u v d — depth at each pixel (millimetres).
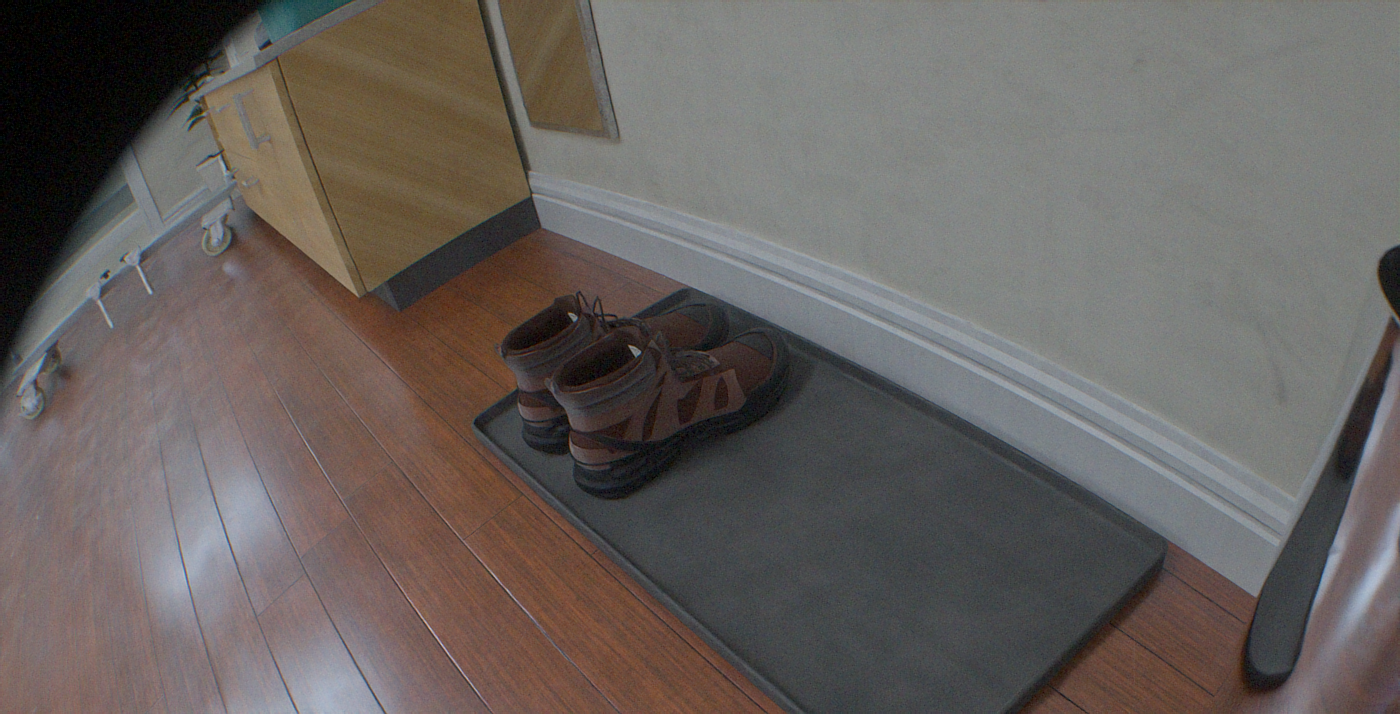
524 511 945
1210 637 798
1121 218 634
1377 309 319
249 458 1104
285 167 1037
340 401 1143
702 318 1018
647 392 855
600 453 871
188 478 1113
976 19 553
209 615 919
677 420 908
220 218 1752
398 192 1104
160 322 1641
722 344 996
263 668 857
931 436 951
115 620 947
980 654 794
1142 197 602
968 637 804
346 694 826
